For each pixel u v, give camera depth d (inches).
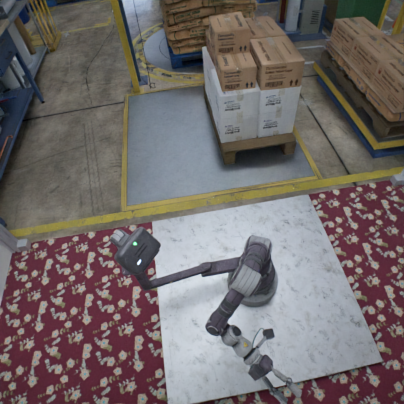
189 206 89.05
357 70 96.23
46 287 43.12
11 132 105.41
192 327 37.76
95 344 37.86
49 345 38.05
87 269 44.50
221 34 78.34
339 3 128.64
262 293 37.97
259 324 37.37
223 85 81.85
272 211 47.57
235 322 37.75
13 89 130.42
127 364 36.18
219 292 40.31
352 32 96.80
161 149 104.58
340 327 36.27
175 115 115.68
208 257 43.58
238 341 27.20
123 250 24.95
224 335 27.52
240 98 83.56
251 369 26.07
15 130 105.92
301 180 91.87
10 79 126.54
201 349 36.07
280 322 37.30
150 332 38.40
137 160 102.18
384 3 119.78
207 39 94.28
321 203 48.66
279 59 77.57
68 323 39.71
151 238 26.36
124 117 117.54
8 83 127.47
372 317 37.28
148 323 39.13
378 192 49.14
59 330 39.19
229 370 34.41
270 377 33.60
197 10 118.89
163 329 37.85
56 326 39.54
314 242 43.72
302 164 95.77
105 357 36.82
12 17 123.41
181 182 94.74
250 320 37.76
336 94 106.90
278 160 97.52
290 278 40.71
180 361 35.39
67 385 35.03
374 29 97.55
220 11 121.65
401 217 45.88
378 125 88.83
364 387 32.64
